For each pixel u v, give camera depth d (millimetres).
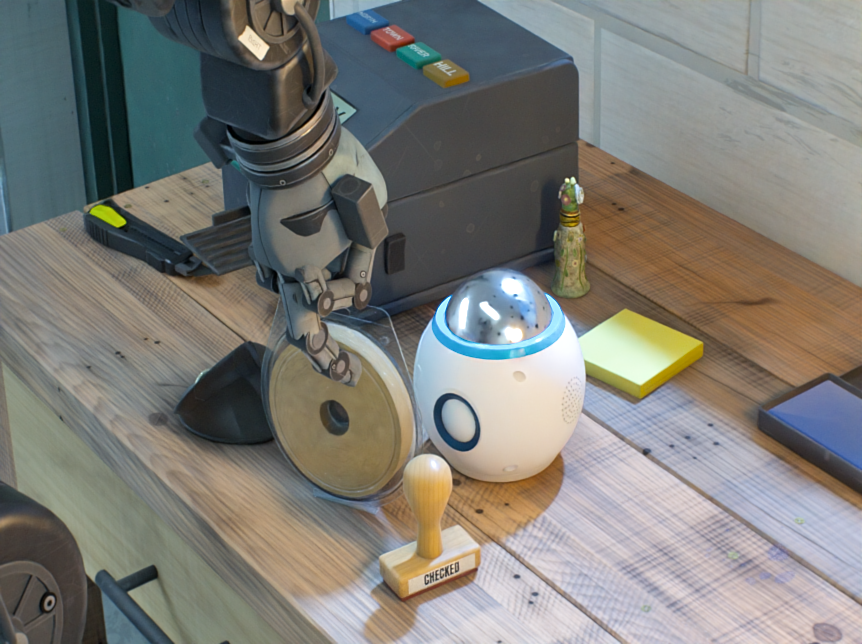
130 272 1668
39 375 1562
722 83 1691
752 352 1519
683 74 1728
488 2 1939
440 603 1277
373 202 1087
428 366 1366
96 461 1564
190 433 1457
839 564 1294
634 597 1274
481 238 1598
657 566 1300
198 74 2938
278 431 1369
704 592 1275
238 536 1348
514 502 1367
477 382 1340
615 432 1437
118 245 1695
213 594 1439
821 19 1573
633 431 1435
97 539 1607
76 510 1630
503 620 1260
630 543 1322
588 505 1361
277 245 1103
